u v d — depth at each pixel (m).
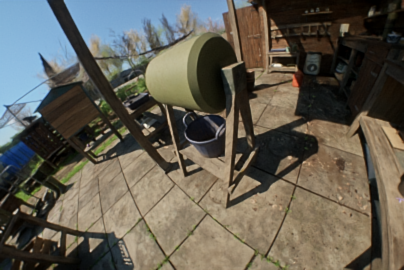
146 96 1.306
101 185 1.260
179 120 1.977
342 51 1.453
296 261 0.375
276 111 1.432
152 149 0.986
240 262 0.470
